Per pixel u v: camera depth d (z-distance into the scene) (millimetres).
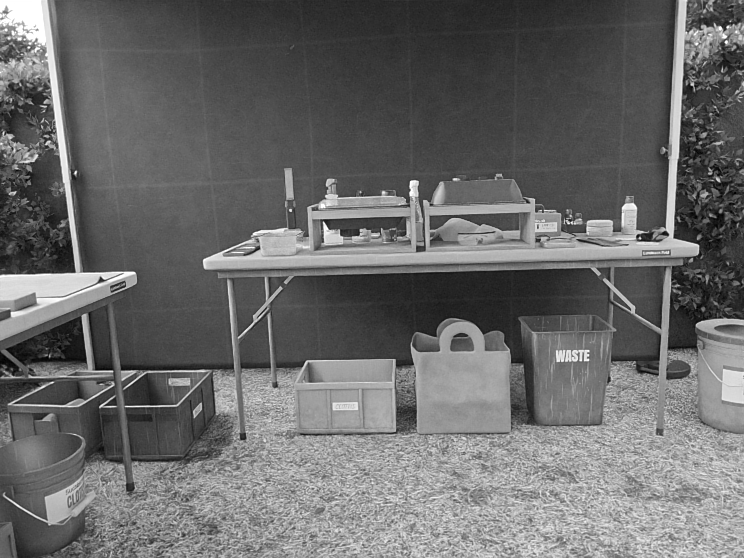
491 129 2840
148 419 2567
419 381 2311
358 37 2801
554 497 1872
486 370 2309
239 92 2879
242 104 2888
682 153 3084
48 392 2447
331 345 3076
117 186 2992
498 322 3007
